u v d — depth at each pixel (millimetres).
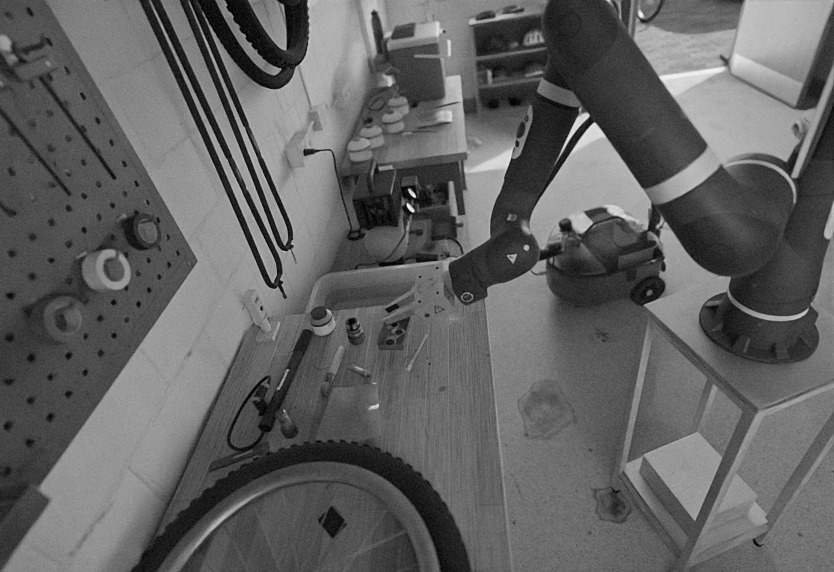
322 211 1895
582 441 1762
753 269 703
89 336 701
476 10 4115
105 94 812
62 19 744
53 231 661
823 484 1525
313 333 1135
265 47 1213
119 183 791
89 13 799
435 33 2519
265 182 1397
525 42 4051
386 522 755
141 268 822
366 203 1611
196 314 1001
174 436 896
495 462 807
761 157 770
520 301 2412
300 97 1766
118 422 766
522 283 2520
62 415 647
